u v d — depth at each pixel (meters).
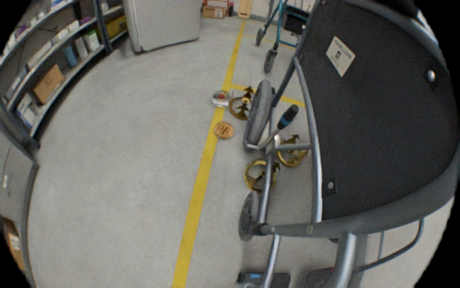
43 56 0.335
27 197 0.290
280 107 0.869
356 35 0.101
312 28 0.236
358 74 0.112
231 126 0.744
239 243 0.492
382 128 0.078
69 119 0.673
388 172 0.065
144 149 0.644
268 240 0.503
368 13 0.061
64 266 0.238
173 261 0.429
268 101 0.449
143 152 0.636
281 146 0.426
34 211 0.300
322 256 0.456
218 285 0.396
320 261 0.444
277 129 0.337
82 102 0.756
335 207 0.122
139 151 0.636
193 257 0.448
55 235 0.312
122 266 0.371
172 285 0.372
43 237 0.255
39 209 0.331
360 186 0.095
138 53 1.092
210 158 0.657
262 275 0.326
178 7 0.859
